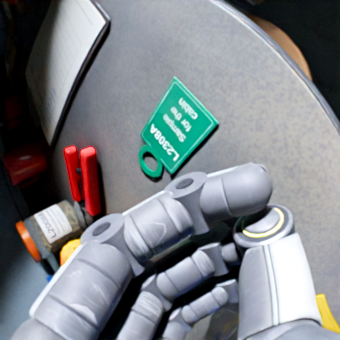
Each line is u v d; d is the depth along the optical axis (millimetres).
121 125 238
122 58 201
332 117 104
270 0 674
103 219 104
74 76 264
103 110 252
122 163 263
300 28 659
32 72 380
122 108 227
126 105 221
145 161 233
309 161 124
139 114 213
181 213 94
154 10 155
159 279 100
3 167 557
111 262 80
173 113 184
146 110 205
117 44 198
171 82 173
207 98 159
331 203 119
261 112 136
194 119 172
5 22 555
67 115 322
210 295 112
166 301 102
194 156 187
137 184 257
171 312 108
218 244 103
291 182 137
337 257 121
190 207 95
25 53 413
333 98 709
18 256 472
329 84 695
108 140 266
